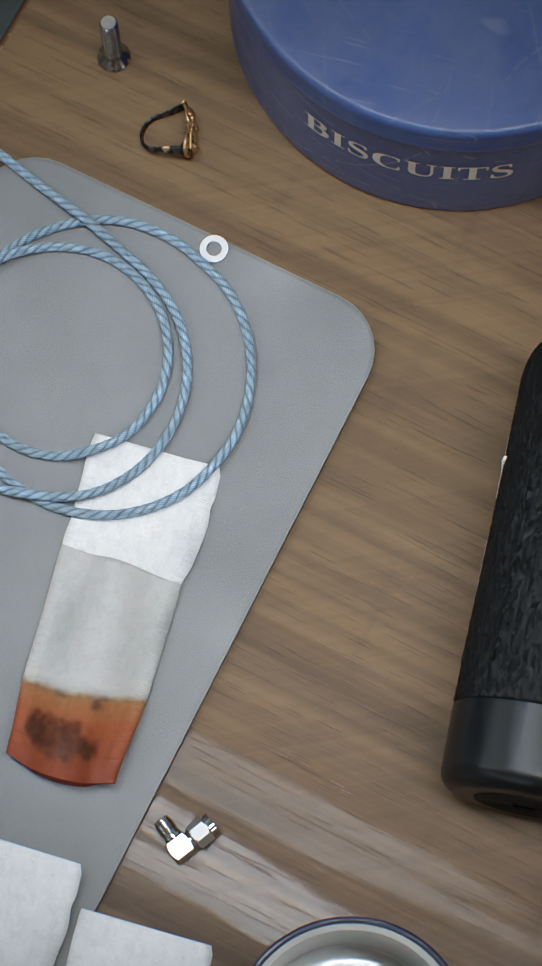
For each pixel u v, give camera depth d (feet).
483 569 3.147
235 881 3.190
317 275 3.396
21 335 3.365
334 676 3.256
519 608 3.058
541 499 3.095
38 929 3.151
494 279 3.392
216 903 3.183
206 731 3.240
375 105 3.149
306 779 3.222
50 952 3.140
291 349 3.355
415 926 3.172
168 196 3.428
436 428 3.340
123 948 3.158
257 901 3.183
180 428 3.329
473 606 3.152
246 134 3.450
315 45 3.170
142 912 3.181
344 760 3.228
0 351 3.359
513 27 3.171
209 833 3.175
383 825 3.206
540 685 3.016
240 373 3.348
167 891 3.187
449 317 3.379
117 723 3.206
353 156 3.317
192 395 3.341
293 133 3.395
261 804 3.215
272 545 3.287
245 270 3.385
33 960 3.139
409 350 3.368
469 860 3.193
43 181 3.421
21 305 3.375
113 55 3.445
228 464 3.316
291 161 3.439
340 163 3.366
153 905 3.183
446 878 3.188
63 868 3.163
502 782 3.001
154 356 3.355
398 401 3.350
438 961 2.901
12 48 3.487
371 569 3.292
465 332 3.373
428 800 3.213
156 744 3.222
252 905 3.182
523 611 3.053
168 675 3.245
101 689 3.208
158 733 3.226
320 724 3.240
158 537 3.289
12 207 3.412
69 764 3.164
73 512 3.284
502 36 3.168
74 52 3.484
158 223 3.403
